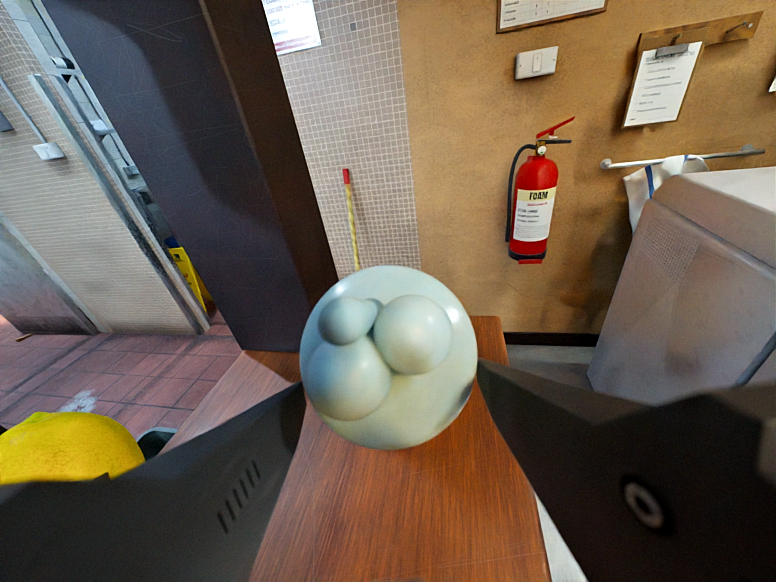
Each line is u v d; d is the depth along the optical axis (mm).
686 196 780
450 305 103
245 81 262
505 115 1077
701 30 835
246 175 289
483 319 439
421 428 95
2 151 1585
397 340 77
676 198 817
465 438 291
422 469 272
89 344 2289
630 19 885
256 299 385
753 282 579
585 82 985
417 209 1338
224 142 275
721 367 650
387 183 1297
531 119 1070
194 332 2179
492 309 1569
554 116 1052
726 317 639
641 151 1062
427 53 1019
